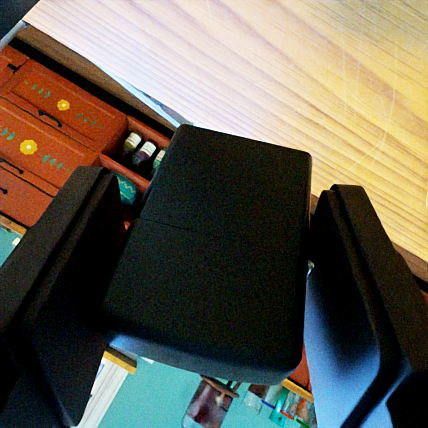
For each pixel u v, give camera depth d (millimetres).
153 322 56
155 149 1993
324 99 156
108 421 1867
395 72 128
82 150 1720
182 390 1973
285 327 58
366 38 122
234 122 206
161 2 154
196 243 67
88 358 61
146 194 74
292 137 191
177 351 55
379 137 159
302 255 68
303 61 144
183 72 189
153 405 1926
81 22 196
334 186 68
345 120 161
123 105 1893
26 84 1759
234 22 144
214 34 155
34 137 1700
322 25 126
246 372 57
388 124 150
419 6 105
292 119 178
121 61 210
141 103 1820
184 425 1930
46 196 1632
